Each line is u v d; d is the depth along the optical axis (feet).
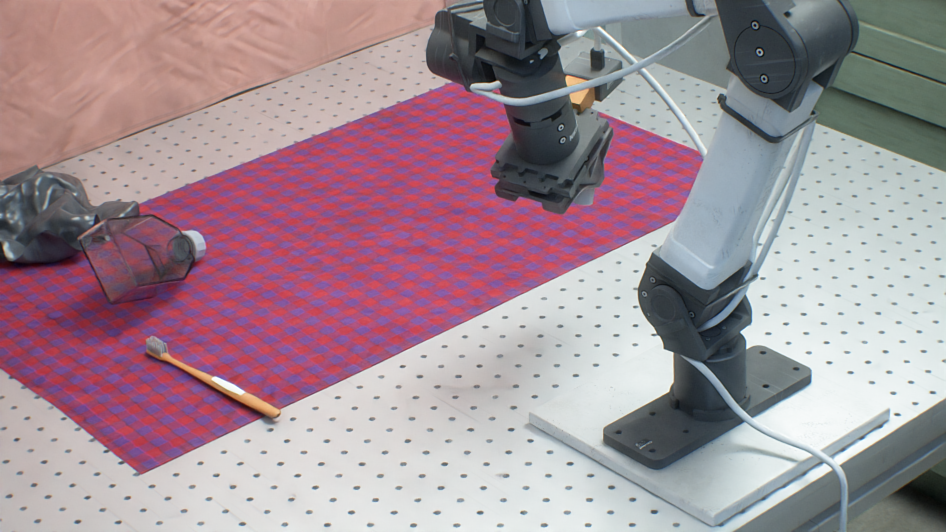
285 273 6.616
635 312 6.264
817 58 4.864
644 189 7.012
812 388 5.735
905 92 8.649
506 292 6.417
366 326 6.276
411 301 6.401
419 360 6.083
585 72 5.879
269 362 6.115
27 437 5.815
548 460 5.567
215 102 7.919
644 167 7.167
